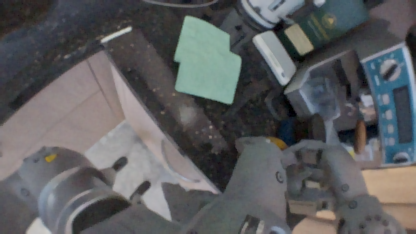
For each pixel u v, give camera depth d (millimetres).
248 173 90
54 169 69
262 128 331
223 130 279
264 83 371
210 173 247
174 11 285
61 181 65
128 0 235
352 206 82
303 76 377
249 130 310
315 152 171
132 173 914
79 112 361
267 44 393
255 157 103
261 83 364
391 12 215
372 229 53
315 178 187
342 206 92
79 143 554
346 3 255
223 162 264
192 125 251
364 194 87
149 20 251
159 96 233
